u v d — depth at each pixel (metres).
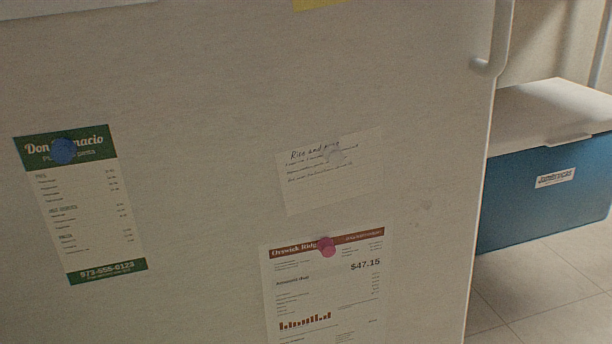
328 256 0.666
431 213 0.714
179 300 0.650
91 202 0.546
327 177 0.628
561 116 1.247
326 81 0.563
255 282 0.675
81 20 0.457
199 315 0.673
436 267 0.774
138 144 0.531
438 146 0.659
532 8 1.487
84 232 0.561
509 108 1.328
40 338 0.613
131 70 0.492
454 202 0.718
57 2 0.440
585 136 1.202
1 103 0.470
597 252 1.307
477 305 1.170
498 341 1.066
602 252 1.306
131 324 0.645
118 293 0.616
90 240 0.568
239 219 0.618
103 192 0.545
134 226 0.577
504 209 1.278
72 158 0.516
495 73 0.570
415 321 0.824
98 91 0.492
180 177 0.565
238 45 0.513
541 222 1.352
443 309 0.831
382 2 0.538
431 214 0.715
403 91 0.601
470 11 0.576
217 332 0.699
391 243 0.719
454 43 0.590
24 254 0.552
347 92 0.578
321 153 0.607
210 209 0.598
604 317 1.101
